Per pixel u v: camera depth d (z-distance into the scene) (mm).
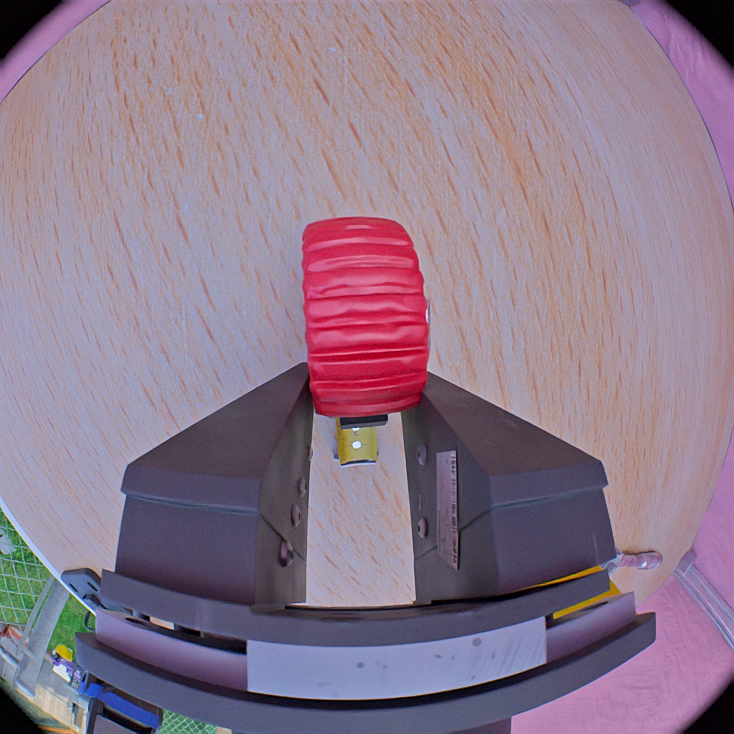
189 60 101
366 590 221
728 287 193
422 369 92
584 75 122
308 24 104
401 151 137
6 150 78
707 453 269
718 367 222
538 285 166
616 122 135
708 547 332
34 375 140
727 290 194
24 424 147
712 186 154
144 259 136
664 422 221
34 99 69
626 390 199
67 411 151
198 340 152
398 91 126
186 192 129
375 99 126
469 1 100
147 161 119
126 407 157
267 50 108
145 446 165
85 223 122
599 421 203
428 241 153
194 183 129
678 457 247
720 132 108
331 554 204
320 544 200
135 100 103
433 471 81
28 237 113
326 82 120
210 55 103
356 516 196
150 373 153
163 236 134
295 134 128
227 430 63
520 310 169
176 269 140
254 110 121
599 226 159
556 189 150
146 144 116
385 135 134
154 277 140
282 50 109
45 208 111
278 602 51
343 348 87
